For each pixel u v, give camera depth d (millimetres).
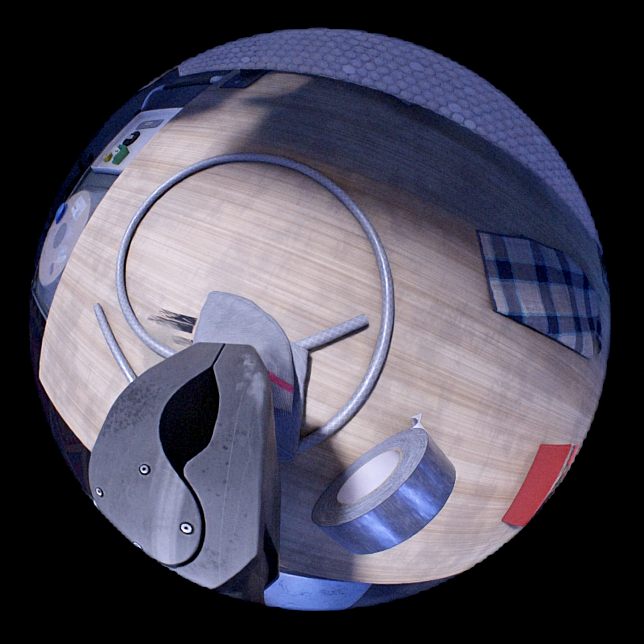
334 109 333
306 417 246
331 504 181
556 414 252
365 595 871
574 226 325
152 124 480
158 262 271
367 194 299
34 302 1115
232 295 262
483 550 207
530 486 211
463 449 243
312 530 220
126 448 73
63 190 1342
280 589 274
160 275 268
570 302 274
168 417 95
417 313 271
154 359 249
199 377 114
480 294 279
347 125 325
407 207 298
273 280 271
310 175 294
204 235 279
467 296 278
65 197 1317
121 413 85
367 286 274
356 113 333
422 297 275
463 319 272
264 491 75
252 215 286
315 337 251
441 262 285
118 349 241
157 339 253
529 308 271
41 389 993
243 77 350
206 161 291
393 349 262
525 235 304
